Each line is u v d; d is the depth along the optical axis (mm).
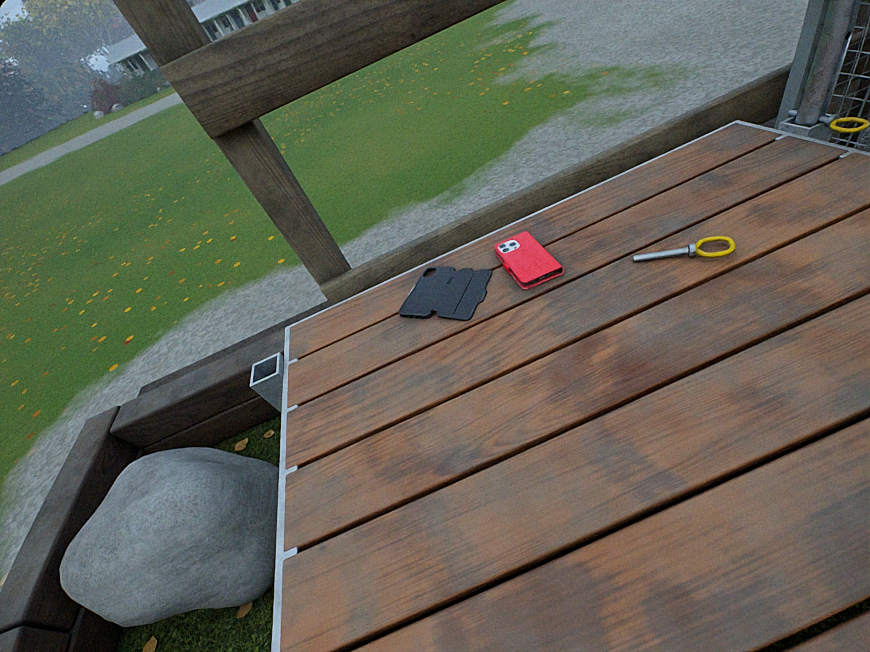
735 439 447
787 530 377
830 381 456
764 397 468
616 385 542
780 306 544
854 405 432
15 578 997
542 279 733
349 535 516
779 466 415
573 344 615
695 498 420
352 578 477
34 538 1075
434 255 1141
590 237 782
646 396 517
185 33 717
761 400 466
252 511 1010
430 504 510
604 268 707
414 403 634
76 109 44484
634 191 842
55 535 1059
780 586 352
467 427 573
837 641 319
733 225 678
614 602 381
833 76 722
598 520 435
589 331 623
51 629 966
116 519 953
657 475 447
